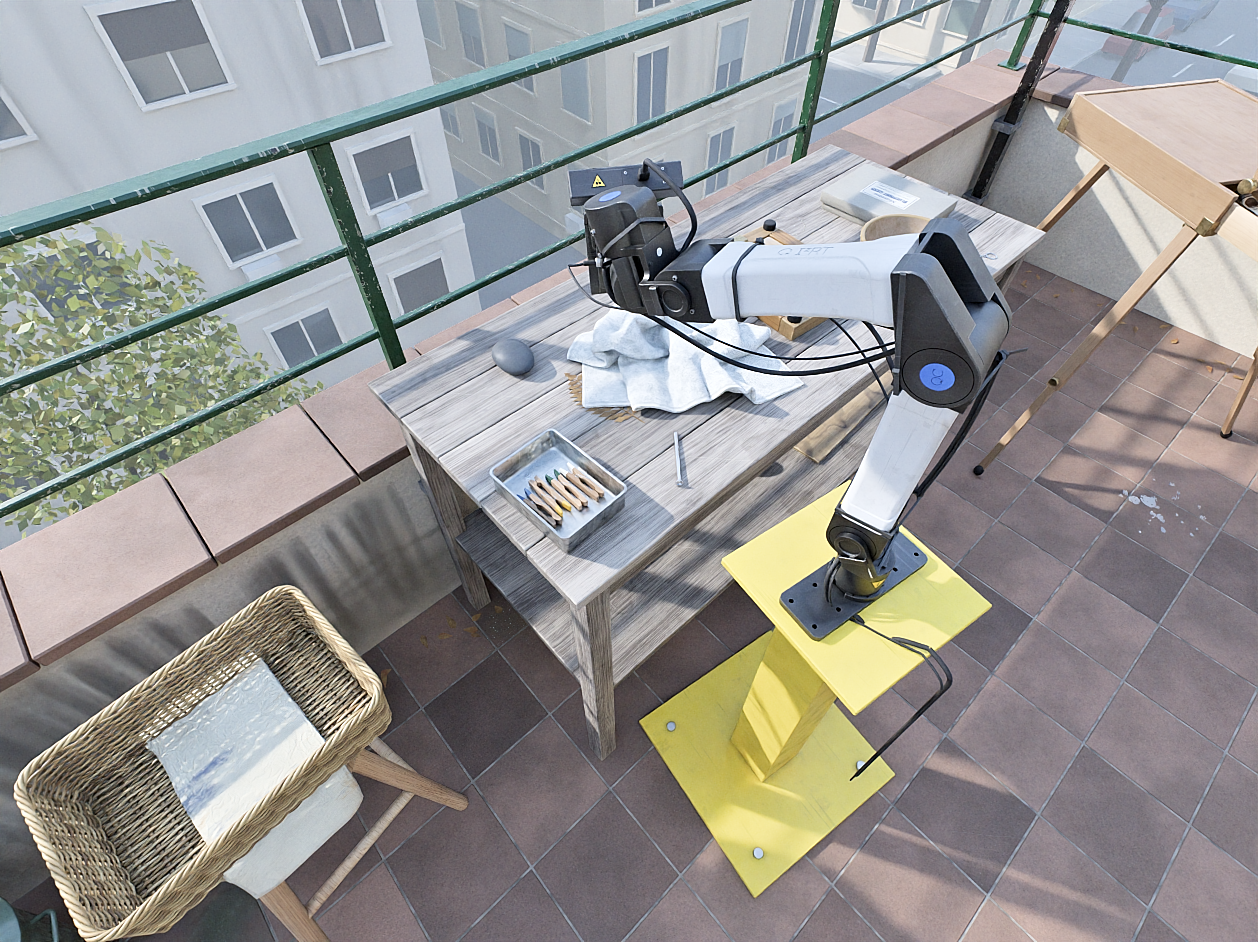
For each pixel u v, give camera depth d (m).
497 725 1.412
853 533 0.721
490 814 1.303
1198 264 2.130
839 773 1.339
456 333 1.398
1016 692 1.460
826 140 1.961
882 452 0.634
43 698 1.013
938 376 0.521
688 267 0.620
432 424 0.970
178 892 0.778
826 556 0.854
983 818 1.300
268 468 1.161
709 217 1.335
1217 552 1.689
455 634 1.545
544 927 1.188
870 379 1.129
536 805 1.313
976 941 1.177
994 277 1.223
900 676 0.752
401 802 1.145
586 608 0.833
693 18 1.204
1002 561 1.671
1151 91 1.607
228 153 0.851
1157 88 1.618
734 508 1.387
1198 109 1.541
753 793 1.315
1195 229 1.365
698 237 1.288
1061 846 1.271
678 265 0.632
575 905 1.209
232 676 0.999
